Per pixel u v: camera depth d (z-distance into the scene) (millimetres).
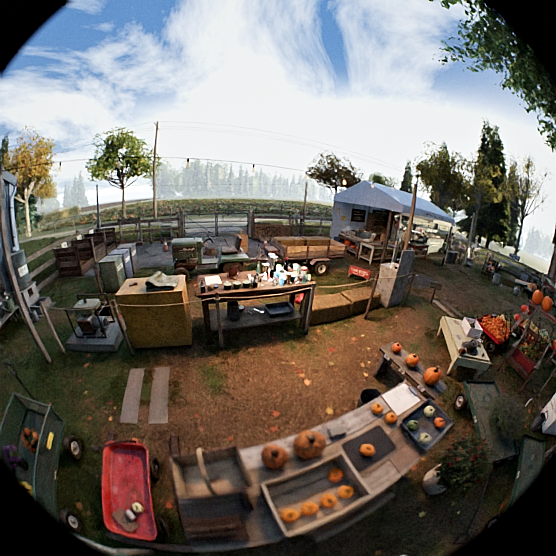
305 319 3159
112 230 6531
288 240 5666
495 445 548
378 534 399
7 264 874
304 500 538
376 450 776
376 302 3842
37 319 2018
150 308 2188
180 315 2365
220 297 2394
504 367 1701
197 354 2470
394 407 1057
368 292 3854
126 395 1600
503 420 659
